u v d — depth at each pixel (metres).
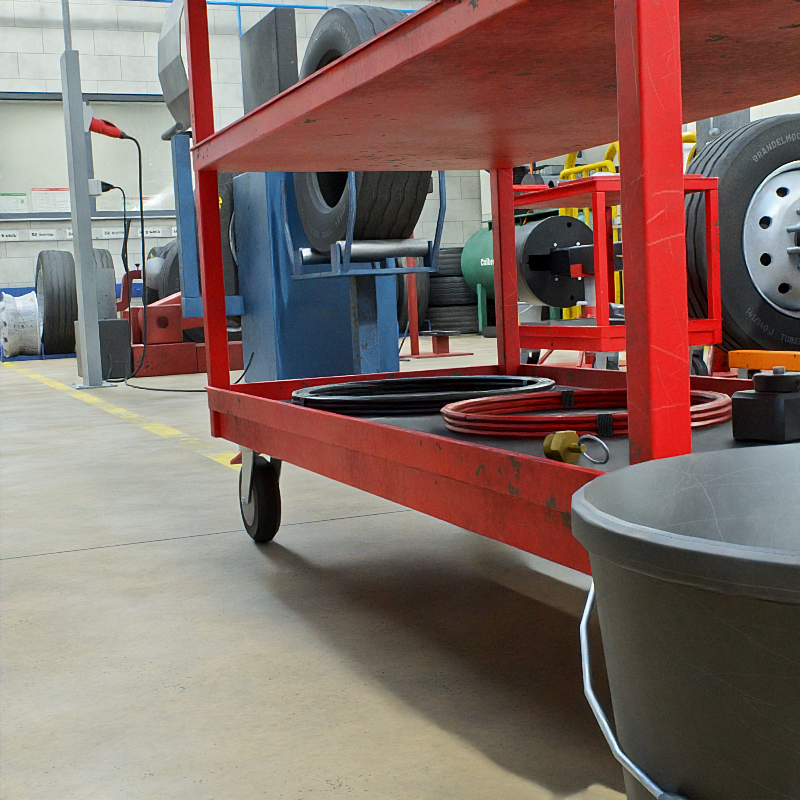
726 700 0.411
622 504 0.567
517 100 1.234
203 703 1.073
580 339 3.669
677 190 0.711
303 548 1.720
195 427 3.511
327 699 1.066
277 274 4.580
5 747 0.989
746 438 1.095
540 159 1.806
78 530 1.951
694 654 0.418
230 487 2.327
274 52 4.523
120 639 1.294
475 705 1.032
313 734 0.982
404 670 1.138
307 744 0.961
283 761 0.928
